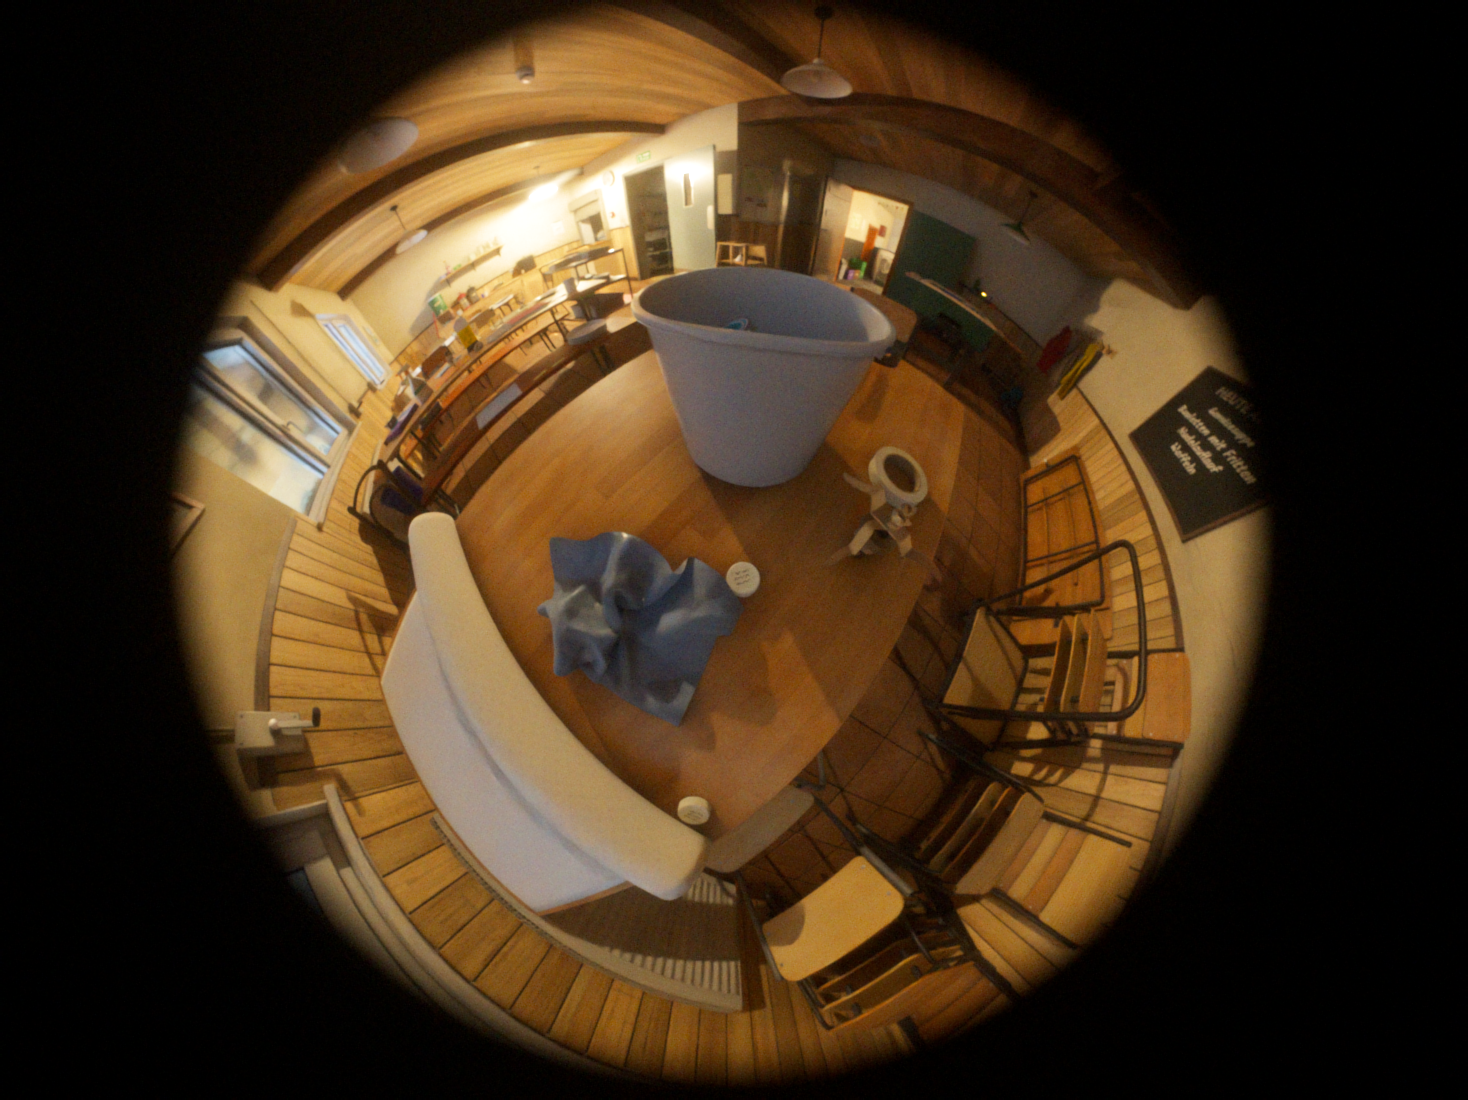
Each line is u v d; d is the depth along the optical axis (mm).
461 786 162
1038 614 493
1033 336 1033
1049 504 894
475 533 355
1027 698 536
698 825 201
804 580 326
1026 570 960
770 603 317
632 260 2453
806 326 295
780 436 254
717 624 272
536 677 274
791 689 277
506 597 315
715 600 285
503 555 340
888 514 251
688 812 199
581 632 249
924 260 1400
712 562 336
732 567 317
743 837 359
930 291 1011
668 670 283
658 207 1904
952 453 418
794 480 381
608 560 310
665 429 421
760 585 325
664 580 291
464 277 1234
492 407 929
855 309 216
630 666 273
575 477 390
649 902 220
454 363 708
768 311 297
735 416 232
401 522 719
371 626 315
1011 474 1348
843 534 349
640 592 298
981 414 1627
